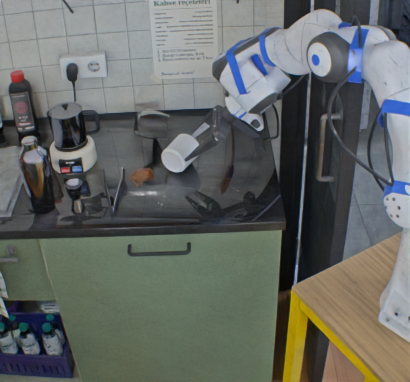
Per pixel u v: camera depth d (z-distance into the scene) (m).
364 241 2.886
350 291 1.393
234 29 1.928
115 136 1.984
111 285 1.781
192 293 1.807
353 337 1.285
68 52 1.958
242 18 1.905
